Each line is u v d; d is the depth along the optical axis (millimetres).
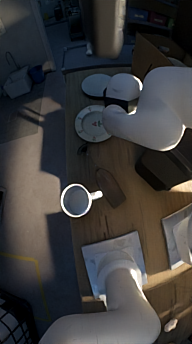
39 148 1513
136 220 371
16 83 1653
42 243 1158
